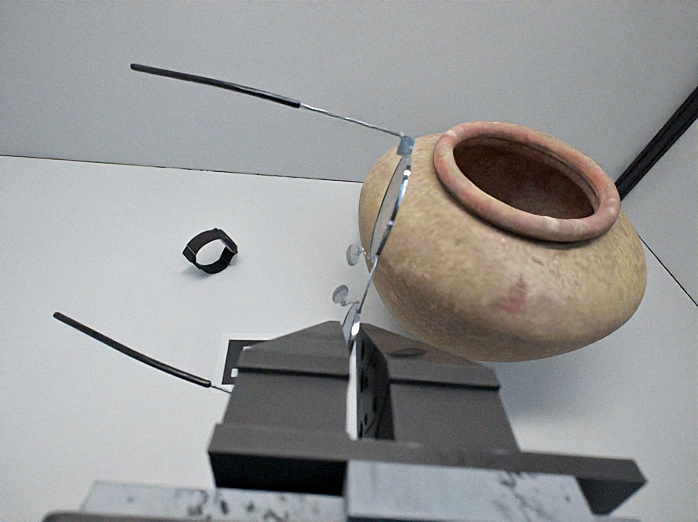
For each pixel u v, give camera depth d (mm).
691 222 504
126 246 433
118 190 496
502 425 73
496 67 456
